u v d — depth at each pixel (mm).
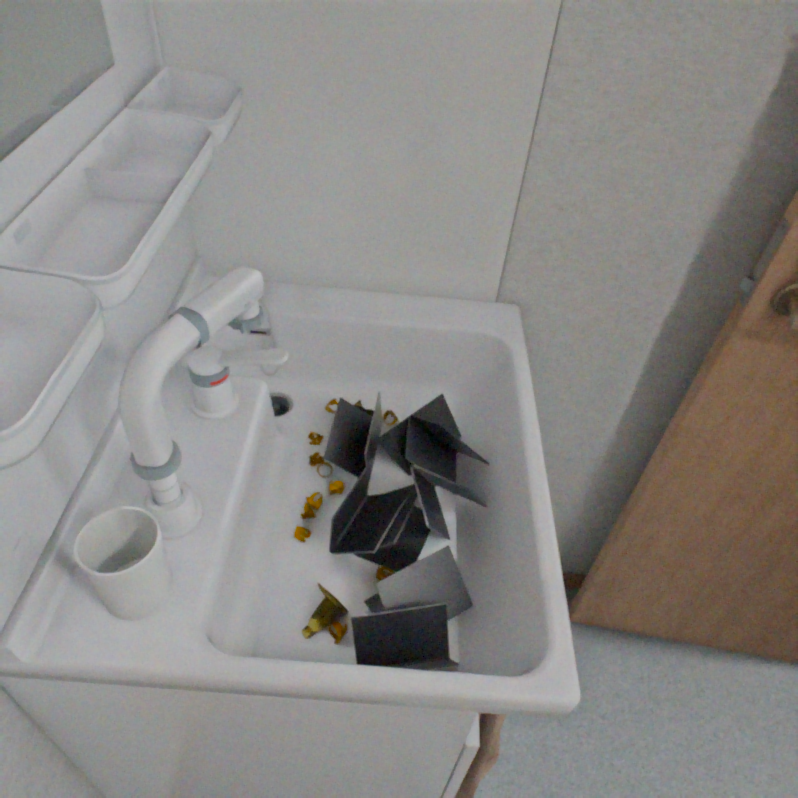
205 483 687
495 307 963
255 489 760
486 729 807
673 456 1062
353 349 946
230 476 697
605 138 801
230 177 857
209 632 602
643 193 849
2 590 517
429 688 549
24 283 449
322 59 749
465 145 812
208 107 779
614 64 741
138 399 520
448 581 710
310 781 752
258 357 713
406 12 711
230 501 674
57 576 585
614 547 1262
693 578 1291
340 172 845
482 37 725
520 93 765
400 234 906
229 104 777
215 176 857
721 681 1421
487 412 904
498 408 875
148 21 721
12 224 483
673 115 778
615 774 1269
